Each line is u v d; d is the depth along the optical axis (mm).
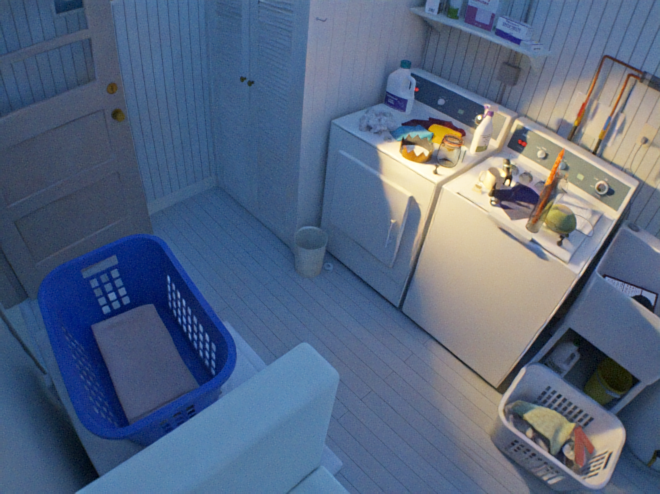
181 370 1066
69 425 1365
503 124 2058
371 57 2122
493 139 2115
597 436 1780
